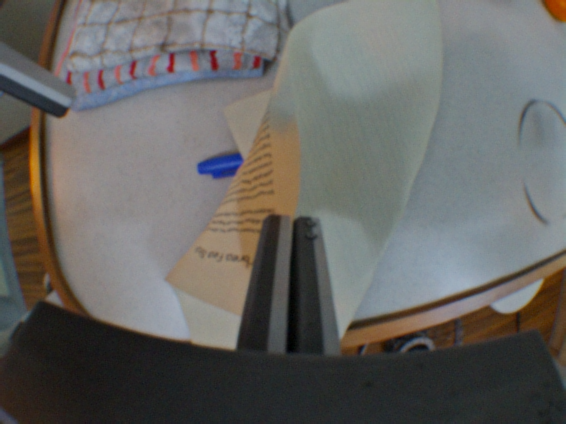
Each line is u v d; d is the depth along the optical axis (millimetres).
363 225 152
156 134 174
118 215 178
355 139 147
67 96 67
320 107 149
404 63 128
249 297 56
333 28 124
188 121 173
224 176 167
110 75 140
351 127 147
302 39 121
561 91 169
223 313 179
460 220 179
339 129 150
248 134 160
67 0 160
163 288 182
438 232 180
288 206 103
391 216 148
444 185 177
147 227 179
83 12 112
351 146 149
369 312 184
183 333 185
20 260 934
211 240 140
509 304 490
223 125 174
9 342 207
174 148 175
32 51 412
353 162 150
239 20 129
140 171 176
